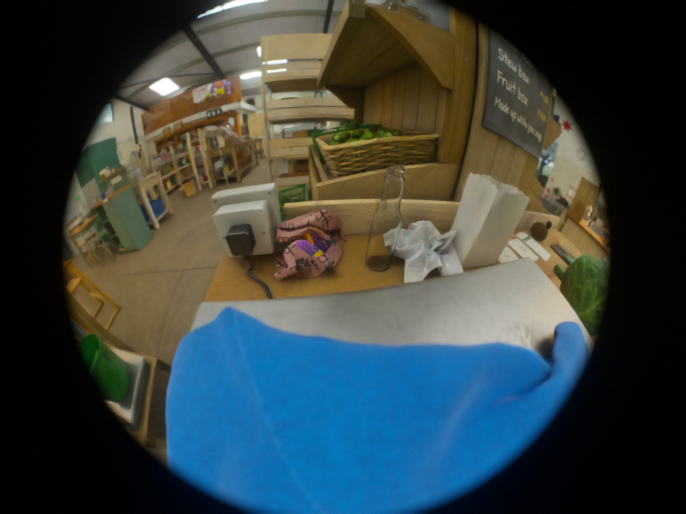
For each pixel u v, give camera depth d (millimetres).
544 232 378
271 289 260
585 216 898
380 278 283
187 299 1167
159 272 1364
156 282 1256
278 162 5135
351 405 52
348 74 567
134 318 904
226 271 285
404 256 297
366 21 167
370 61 398
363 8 125
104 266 1309
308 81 1011
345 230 366
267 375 60
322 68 499
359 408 50
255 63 3891
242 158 3930
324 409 51
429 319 94
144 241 1729
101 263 1273
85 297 823
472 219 265
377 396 53
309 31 2730
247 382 60
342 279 281
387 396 52
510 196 195
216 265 1499
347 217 347
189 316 1052
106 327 719
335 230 317
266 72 833
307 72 894
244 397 57
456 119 280
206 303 97
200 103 4189
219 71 3539
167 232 1982
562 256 331
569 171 2499
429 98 369
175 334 914
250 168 4702
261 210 237
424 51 180
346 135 500
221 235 248
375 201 337
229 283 264
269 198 260
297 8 1706
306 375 64
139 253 1588
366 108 844
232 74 4047
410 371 58
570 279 137
